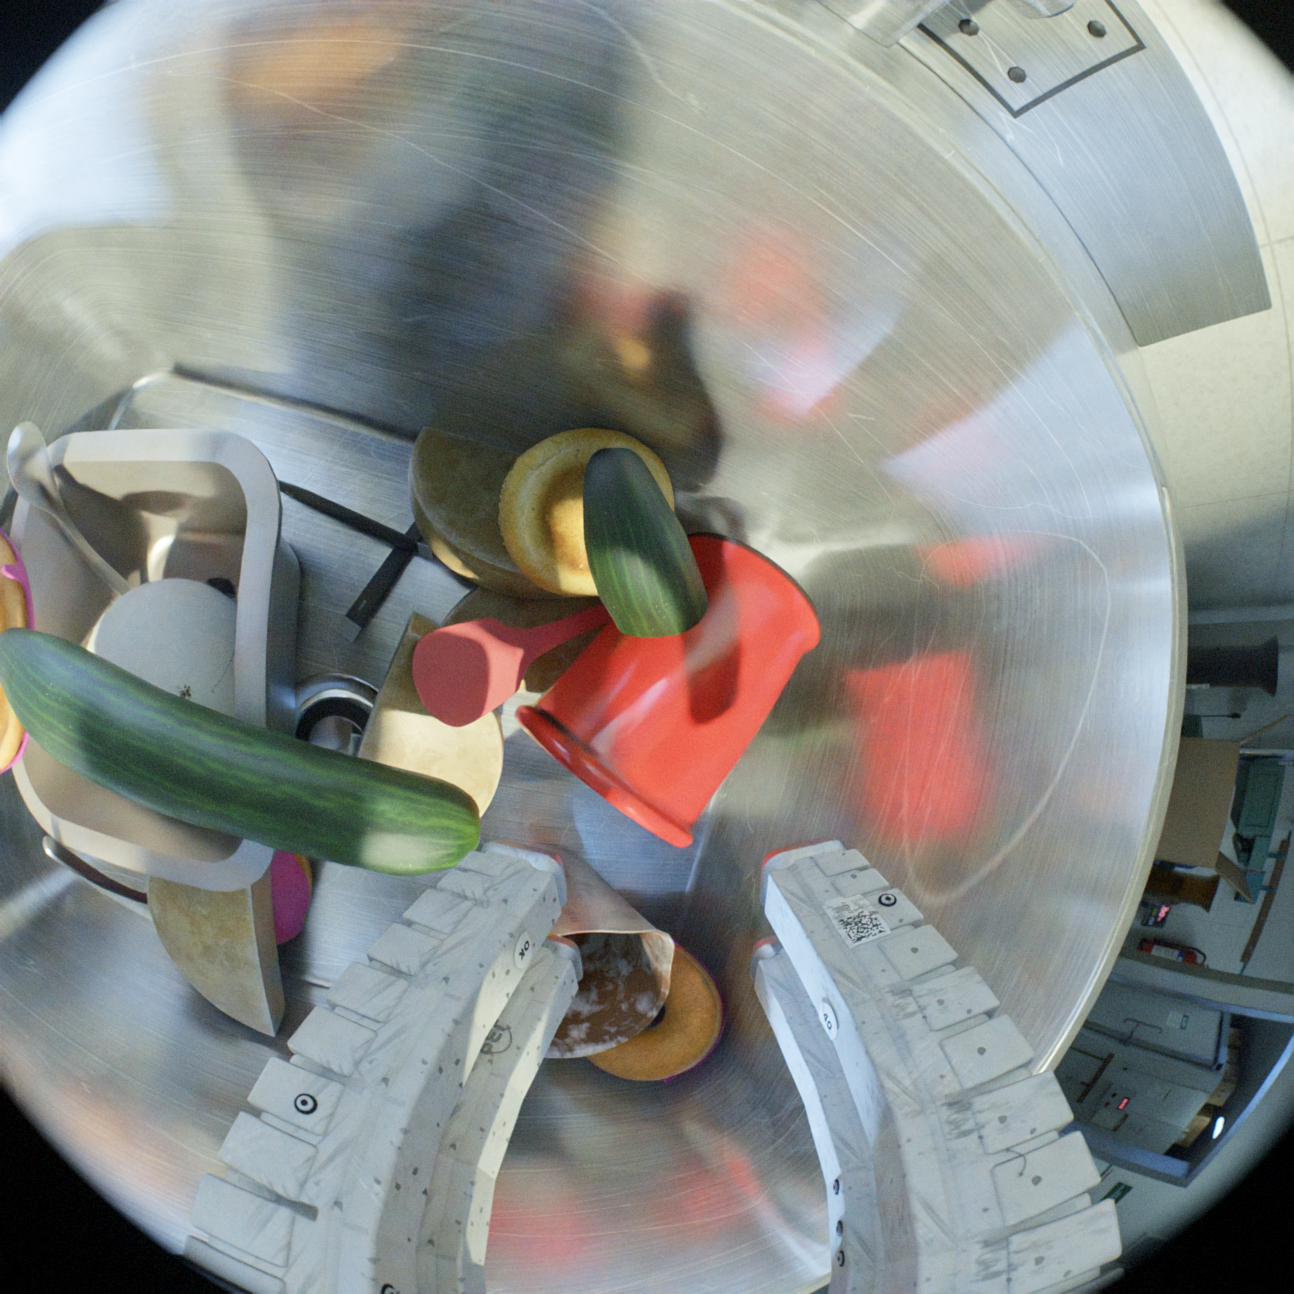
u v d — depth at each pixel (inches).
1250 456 6.36
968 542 6.73
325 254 3.58
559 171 2.69
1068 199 3.83
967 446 5.02
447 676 6.92
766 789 10.21
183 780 2.95
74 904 3.09
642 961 7.53
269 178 2.24
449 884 2.94
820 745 9.17
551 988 3.08
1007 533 6.01
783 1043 2.66
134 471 3.95
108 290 2.92
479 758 7.67
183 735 3.09
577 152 2.49
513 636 7.79
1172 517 4.06
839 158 2.13
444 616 9.29
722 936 9.51
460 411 7.50
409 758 7.12
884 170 2.10
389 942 2.22
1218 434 6.79
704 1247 2.29
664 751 6.23
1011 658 5.90
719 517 10.04
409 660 6.73
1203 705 38.39
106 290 2.89
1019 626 5.91
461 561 7.82
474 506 7.98
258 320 4.78
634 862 10.63
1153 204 2.73
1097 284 3.91
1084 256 4.04
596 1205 3.21
